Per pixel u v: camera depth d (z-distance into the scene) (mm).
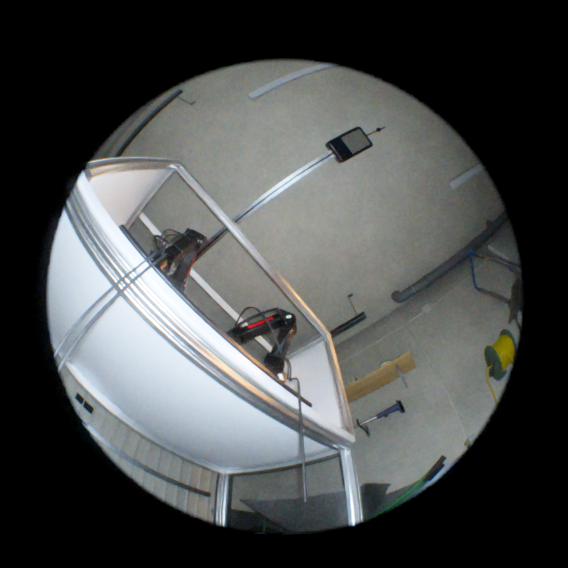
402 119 1289
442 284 2006
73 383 785
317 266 2041
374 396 1691
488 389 930
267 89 1171
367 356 2082
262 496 1406
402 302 2093
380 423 1452
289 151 1539
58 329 518
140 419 767
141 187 864
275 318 1026
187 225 1826
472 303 1555
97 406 886
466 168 1422
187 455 908
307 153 1547
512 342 777
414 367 1608
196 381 583
